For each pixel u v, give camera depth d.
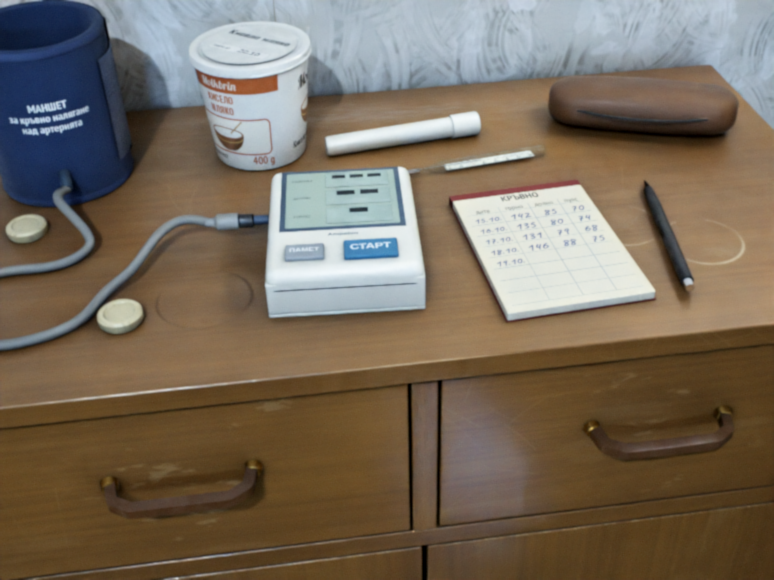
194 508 0.619
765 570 0.805
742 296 0.646
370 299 0.634
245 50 0.755
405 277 0.625
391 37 0.889
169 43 0.864
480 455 0.671
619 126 0.814
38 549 0.668
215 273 0.680
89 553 0.678
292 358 0.606
